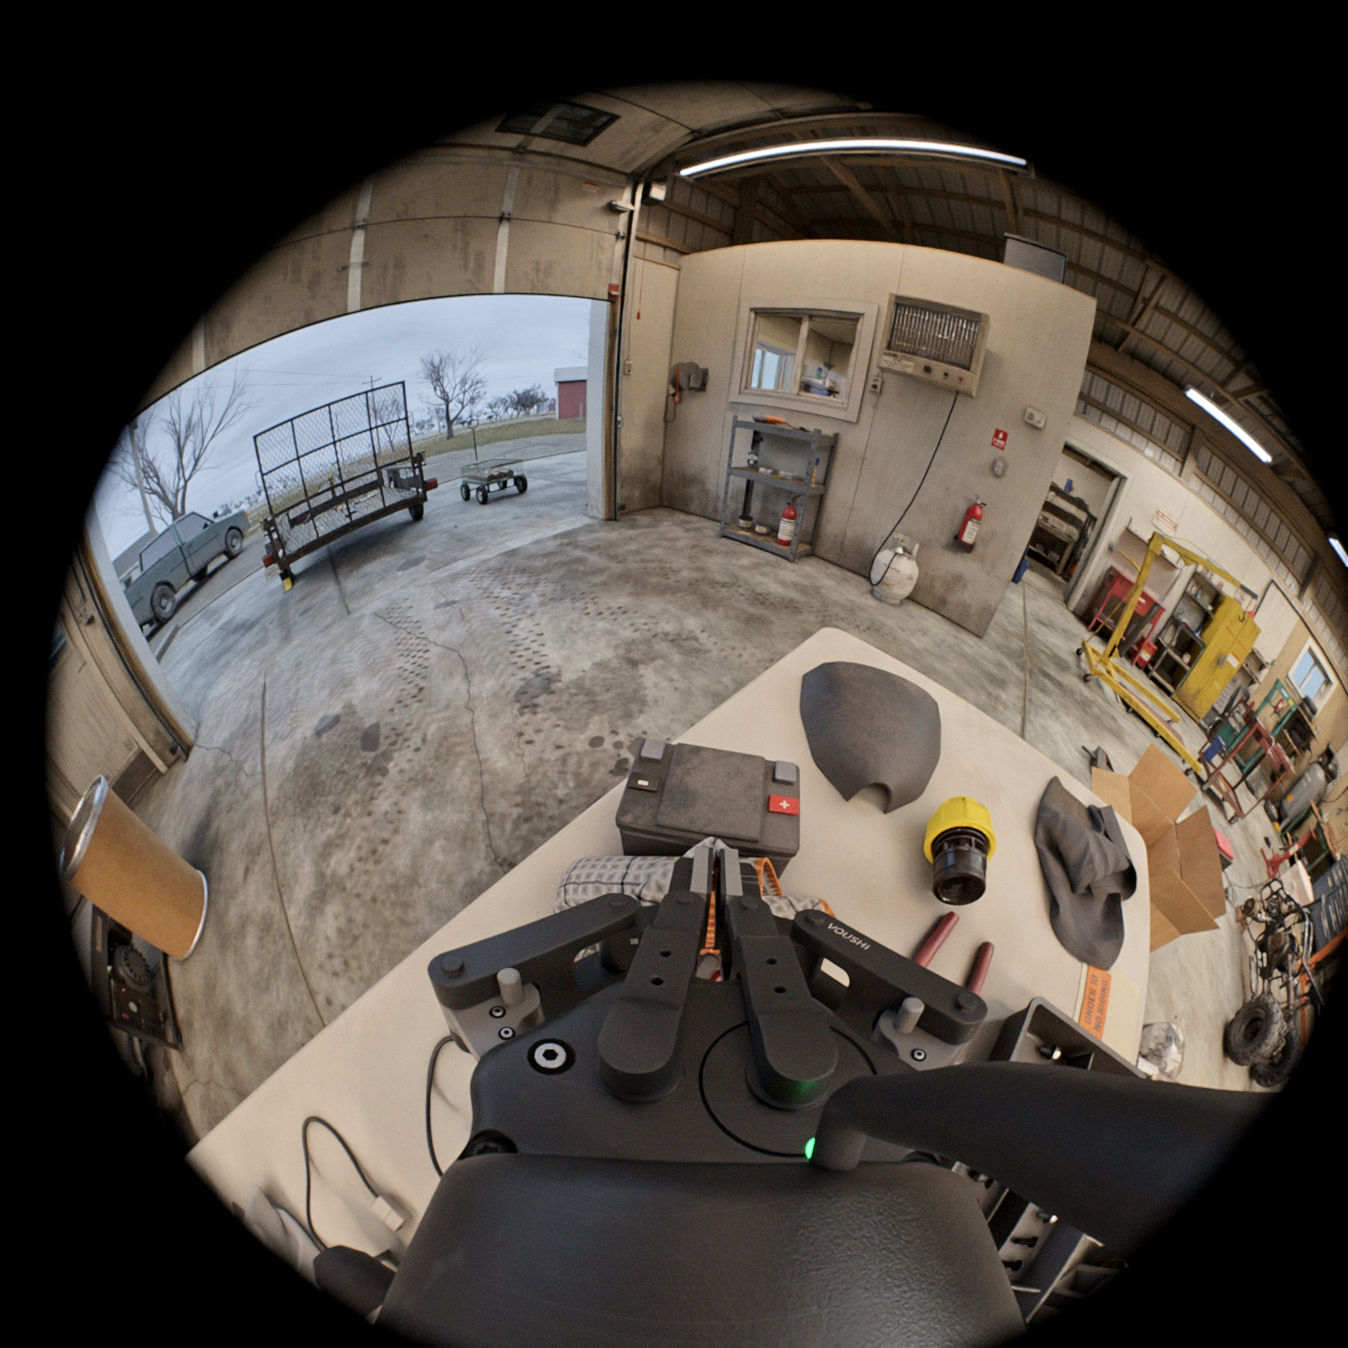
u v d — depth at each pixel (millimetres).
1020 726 1692
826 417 2065
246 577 2853
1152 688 2682
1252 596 820
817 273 1287
